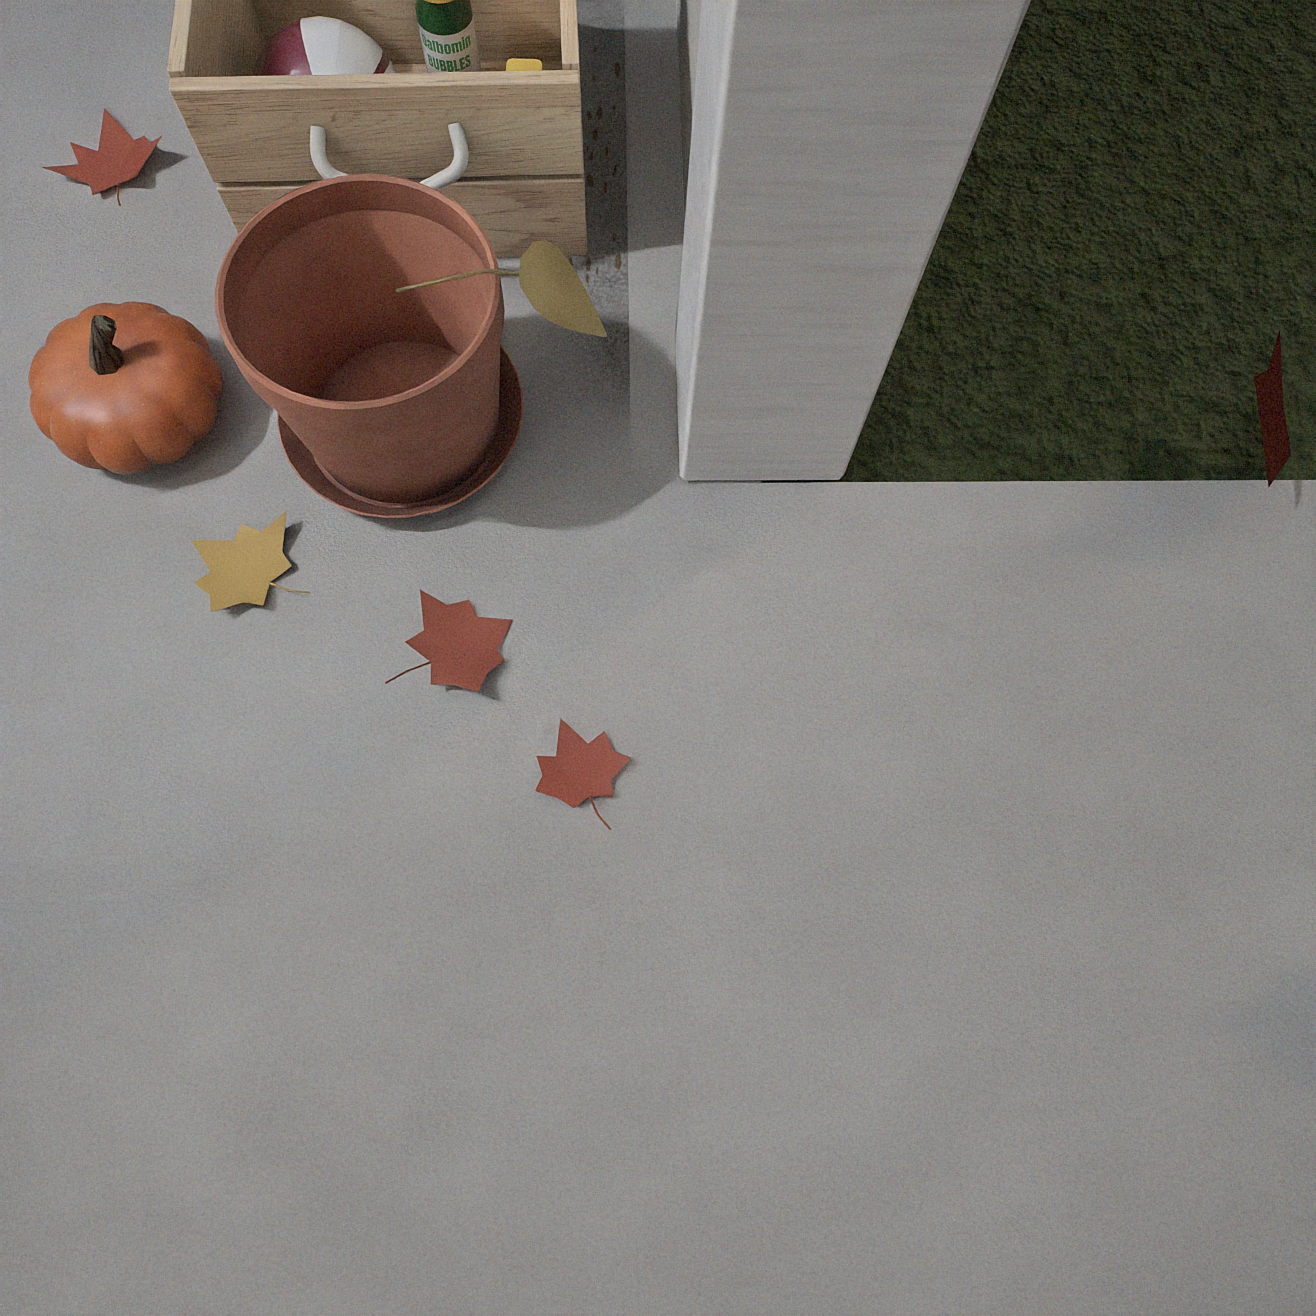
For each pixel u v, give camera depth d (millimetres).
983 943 689
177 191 862
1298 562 783
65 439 729
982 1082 662
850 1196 639
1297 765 733
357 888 689
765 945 685
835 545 777
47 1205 626
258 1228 625
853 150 495
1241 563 782
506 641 746
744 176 508
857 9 427
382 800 708
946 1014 674
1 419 791
